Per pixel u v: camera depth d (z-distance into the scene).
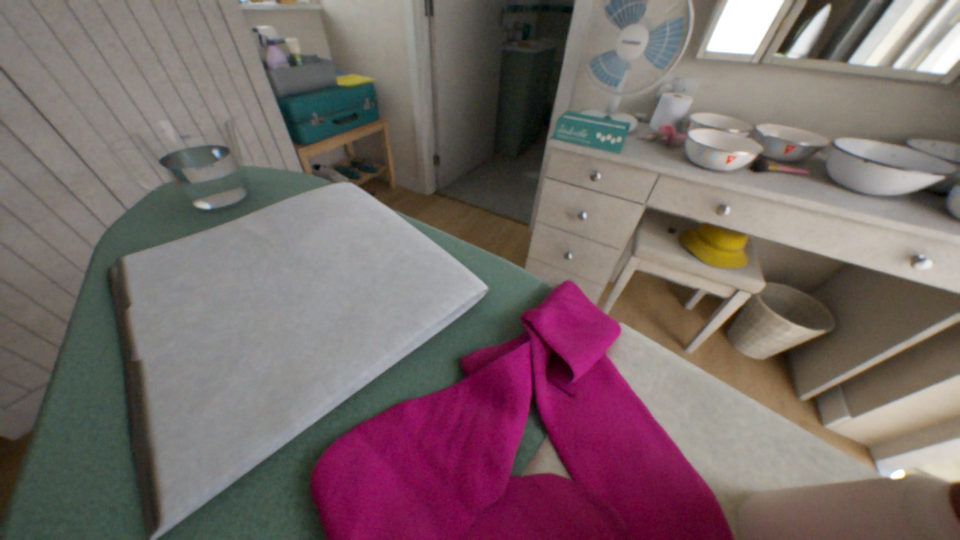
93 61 0.787
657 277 1.625
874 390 0.977
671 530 0.161
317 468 0.168
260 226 0.319
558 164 1.067
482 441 0.181
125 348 0.225
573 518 0.163
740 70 1.037
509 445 0.179
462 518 0.157
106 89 0.822
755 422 0.207
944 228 0.700
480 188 2.276
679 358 0.242
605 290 1.535
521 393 0.201
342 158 2.248
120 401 0.200
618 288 1.256
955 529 0.097
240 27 1.014
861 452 1.020
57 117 0.767
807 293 1.327
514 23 2.412
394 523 0.154
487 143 2.545
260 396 0.195
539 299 0.283
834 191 0.819
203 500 0.162
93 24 0.766
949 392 0.826
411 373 0.223
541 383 0.211
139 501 0.162
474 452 0.178
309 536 0.155
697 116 1.097
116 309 0.249
